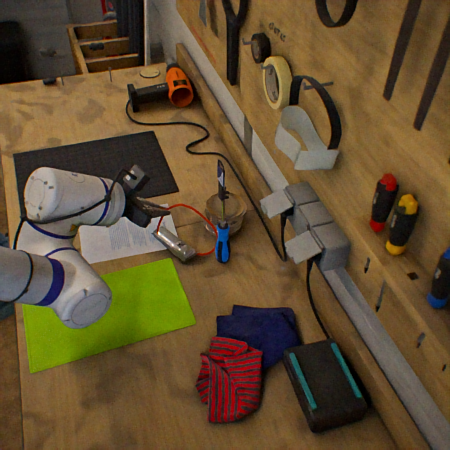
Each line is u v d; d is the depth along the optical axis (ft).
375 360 3.650
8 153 5.542
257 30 4.169
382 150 2.870
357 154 3.123
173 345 3.952
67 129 5.854
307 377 3.597
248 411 3.521
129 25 7.816
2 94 6.312
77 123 5.937
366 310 3.608
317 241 3.454
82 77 6.618
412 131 2.597
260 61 4.033
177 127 5.911
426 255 2.705
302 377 3.567
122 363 3.848
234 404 3.561
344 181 3.341
